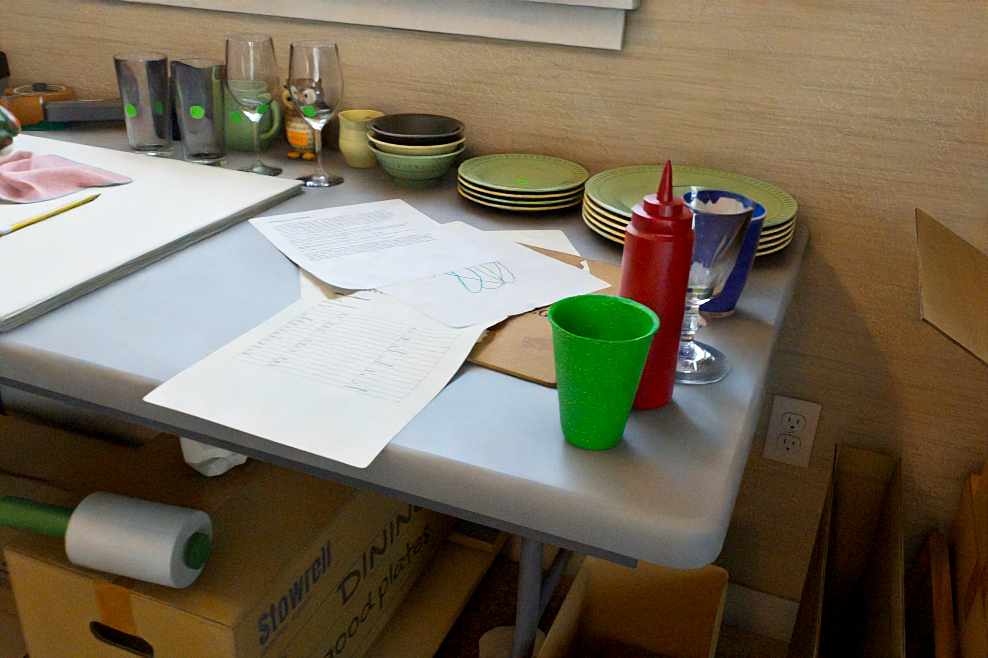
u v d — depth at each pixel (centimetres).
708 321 93.2
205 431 76.6
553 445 70.8
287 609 103.5
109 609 99.8
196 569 96.8
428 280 99.1
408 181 131.2
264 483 115.8
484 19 131.4
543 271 102.3
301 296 94.6
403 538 133.7
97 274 93.9
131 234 104.9
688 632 115.3
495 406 75.9
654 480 67.1
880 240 123.6
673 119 127.9
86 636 103.8
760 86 121.8
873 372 131.0
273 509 111.1
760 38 119.5
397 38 139.2
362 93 145.1
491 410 75.2
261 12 144.9
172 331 86.1
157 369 79.2
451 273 101.1
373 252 106.6
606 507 64.1
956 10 109.9
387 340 85.4
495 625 154.2
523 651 98.5
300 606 106.4
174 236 104.9
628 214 105.9
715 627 107.1
